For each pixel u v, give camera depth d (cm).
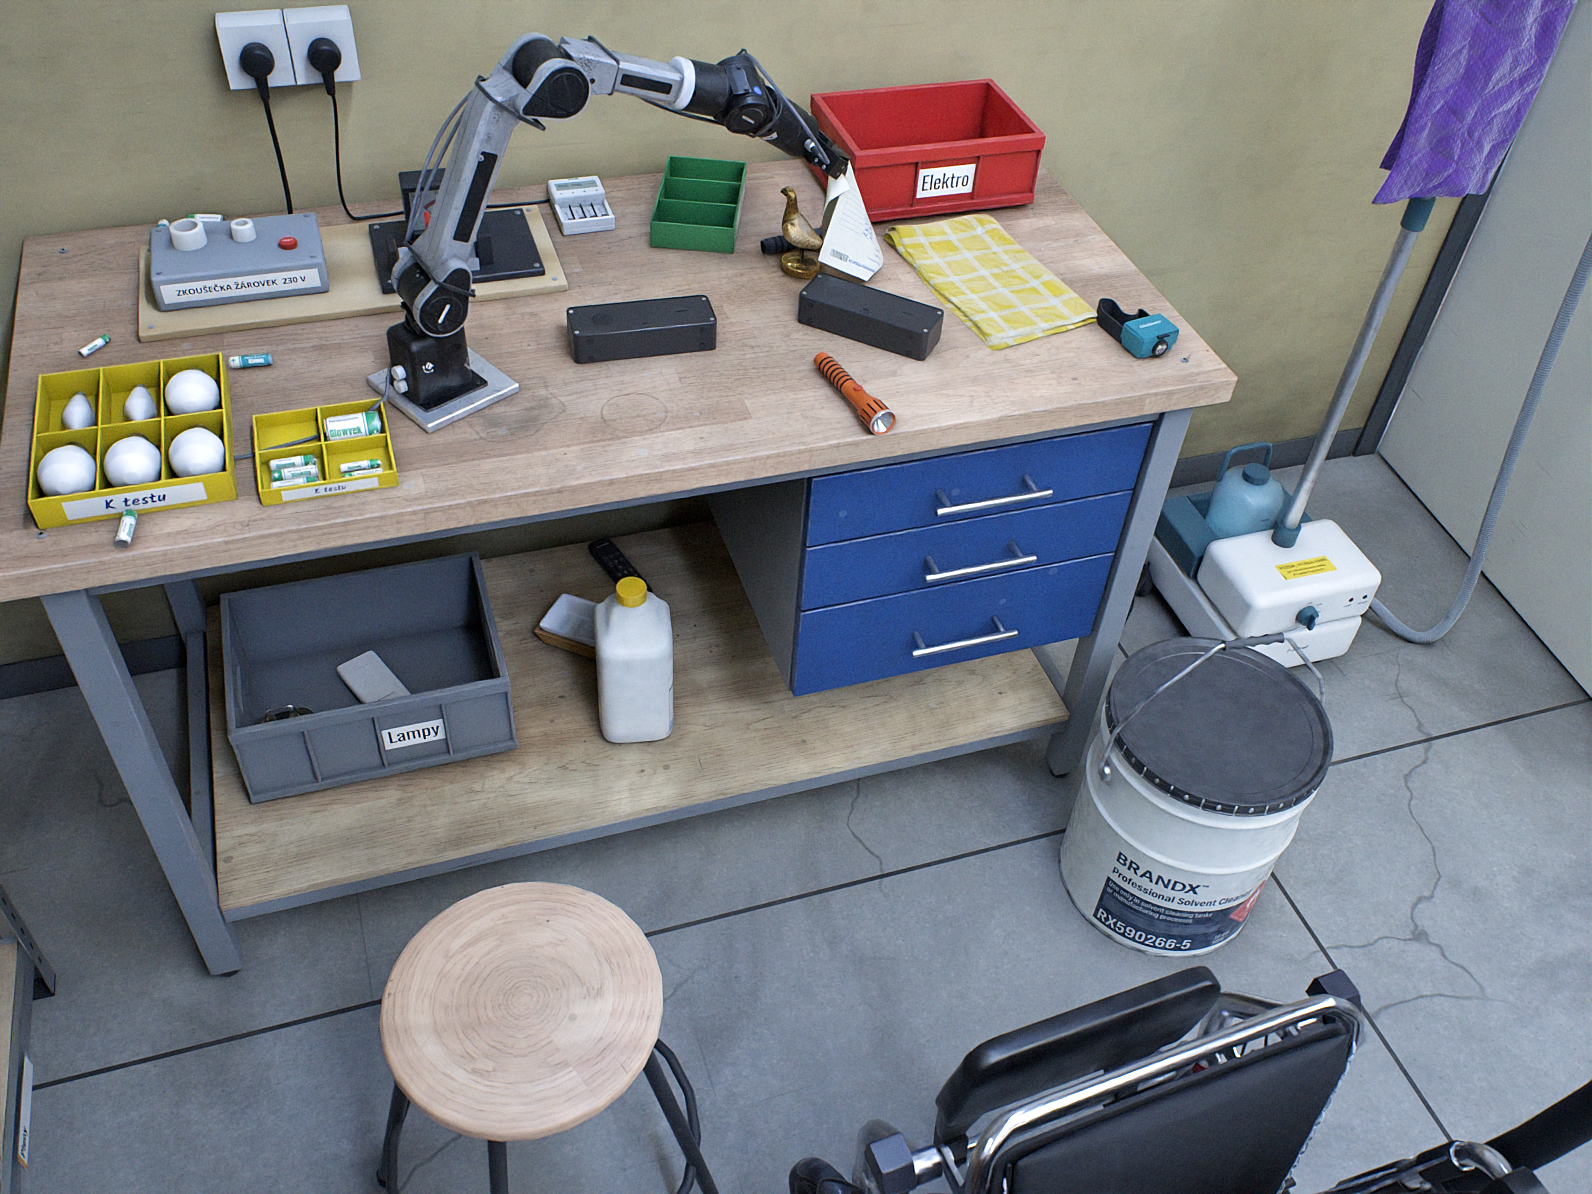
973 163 204.3
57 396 164.0
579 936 154.8
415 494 156.7
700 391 173.9
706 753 222.0
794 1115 198.4
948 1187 192.3
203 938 199.6
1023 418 175.8
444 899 220.3
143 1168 187.5
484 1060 143.7
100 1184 185.7
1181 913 211.9
